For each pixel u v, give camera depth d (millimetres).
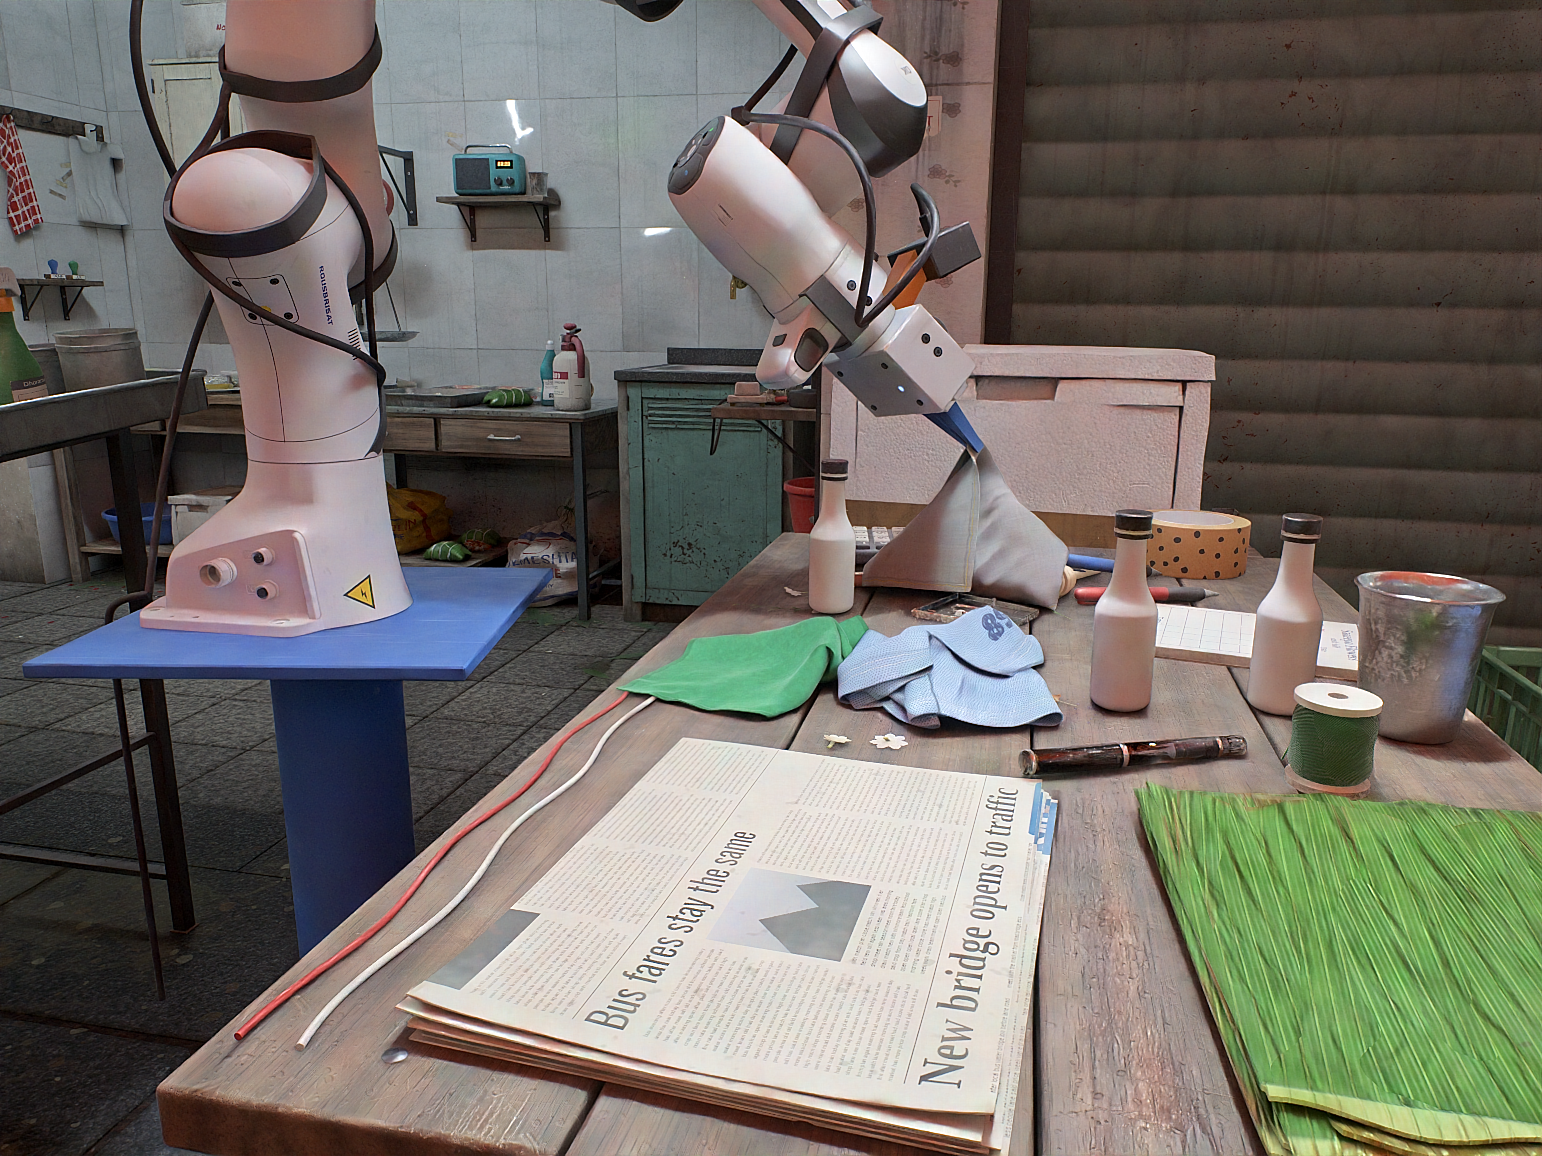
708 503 3620
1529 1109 322
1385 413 1619
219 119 847
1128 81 1588
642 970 397
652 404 3576
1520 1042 352
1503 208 1524
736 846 491
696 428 3564
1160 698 718
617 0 861
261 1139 345
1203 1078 359
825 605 897
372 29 893
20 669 3216
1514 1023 361
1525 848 482
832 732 654
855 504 1285
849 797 543
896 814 525
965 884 460
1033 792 549
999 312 1670
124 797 2379
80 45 4211
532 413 3634
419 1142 331
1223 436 1667
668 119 3909
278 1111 341
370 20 886
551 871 466
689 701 692
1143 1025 385
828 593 894
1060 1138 332
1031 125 1623
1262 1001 371
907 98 820
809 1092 335
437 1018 367
